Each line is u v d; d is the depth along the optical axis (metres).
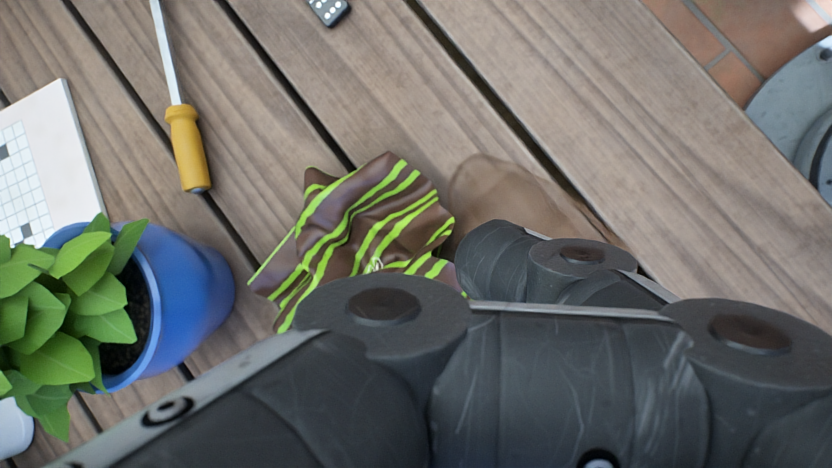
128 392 0.496
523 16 0.381
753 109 0.950
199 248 0.417
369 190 0.379
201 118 0.460
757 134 0.344
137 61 0.476
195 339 0.393
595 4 0.367
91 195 0.490
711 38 1.006
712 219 0.353
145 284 0.368
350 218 0.398
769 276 0.345
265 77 0.441
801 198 0.338
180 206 0.471
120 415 0.500
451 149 0.400
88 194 0.491
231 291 0.446
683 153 0.356
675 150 0.357
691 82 0.353
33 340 0.293
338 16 0.413
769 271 0.345
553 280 0.090
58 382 0.300
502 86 0.387
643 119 0.362
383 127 0.415
